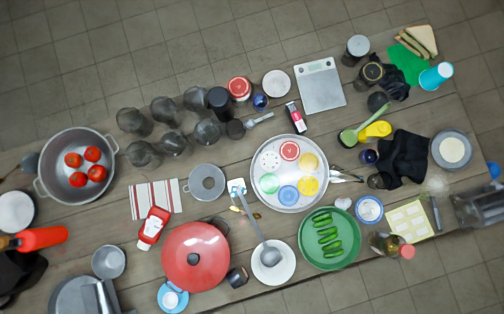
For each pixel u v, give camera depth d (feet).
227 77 7.207
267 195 4.256
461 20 7.198
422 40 4.150
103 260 4.192
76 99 7.258
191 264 3.515
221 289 4.130
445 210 4.161
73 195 4.161
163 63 7.296
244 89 3.974
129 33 7.412
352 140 4.136
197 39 7.340
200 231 3.670
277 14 7.353
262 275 4.088
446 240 6.629
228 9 7.406
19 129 7.215
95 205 4.314
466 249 6.594
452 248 6.606
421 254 6.611
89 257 4.233
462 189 4.186
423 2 7.278
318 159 4.249
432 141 4.275
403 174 4.022
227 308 6.605
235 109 4.414
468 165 4.221
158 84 7.239
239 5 7.410
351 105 4.370
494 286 6.489
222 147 4.356
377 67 4.019
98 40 7.415
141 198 4.296
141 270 4.191
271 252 4.139
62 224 4.297
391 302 6.516
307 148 4.315
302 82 4.343
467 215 3.904
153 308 4.128
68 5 7.548
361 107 4.362
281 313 6.559
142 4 7.490
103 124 4.448
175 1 7.473
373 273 6.597
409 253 3.263
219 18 7.386
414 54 4.425
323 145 4.315
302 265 4.135
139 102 7.202
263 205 4.244
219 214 4.248
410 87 4.374
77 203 3.958
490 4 7.222
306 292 6.594
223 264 3.627
